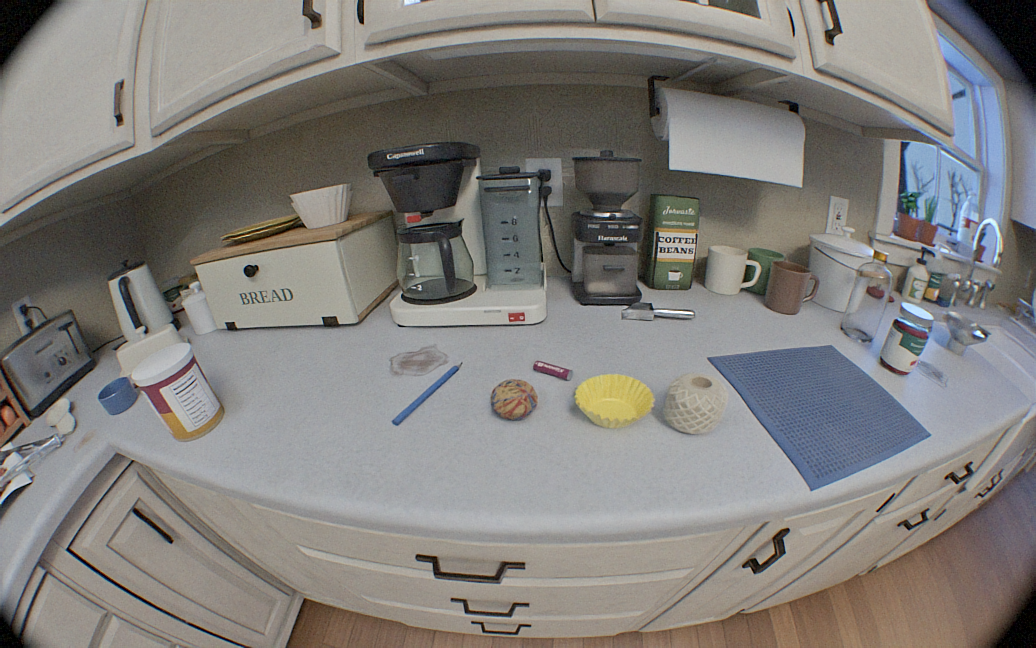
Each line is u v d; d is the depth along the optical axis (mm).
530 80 565
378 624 770
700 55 331
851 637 435
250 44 284
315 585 621
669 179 661
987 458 271
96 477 289
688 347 490
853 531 359
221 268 553
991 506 469
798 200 635
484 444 347
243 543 515
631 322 572
